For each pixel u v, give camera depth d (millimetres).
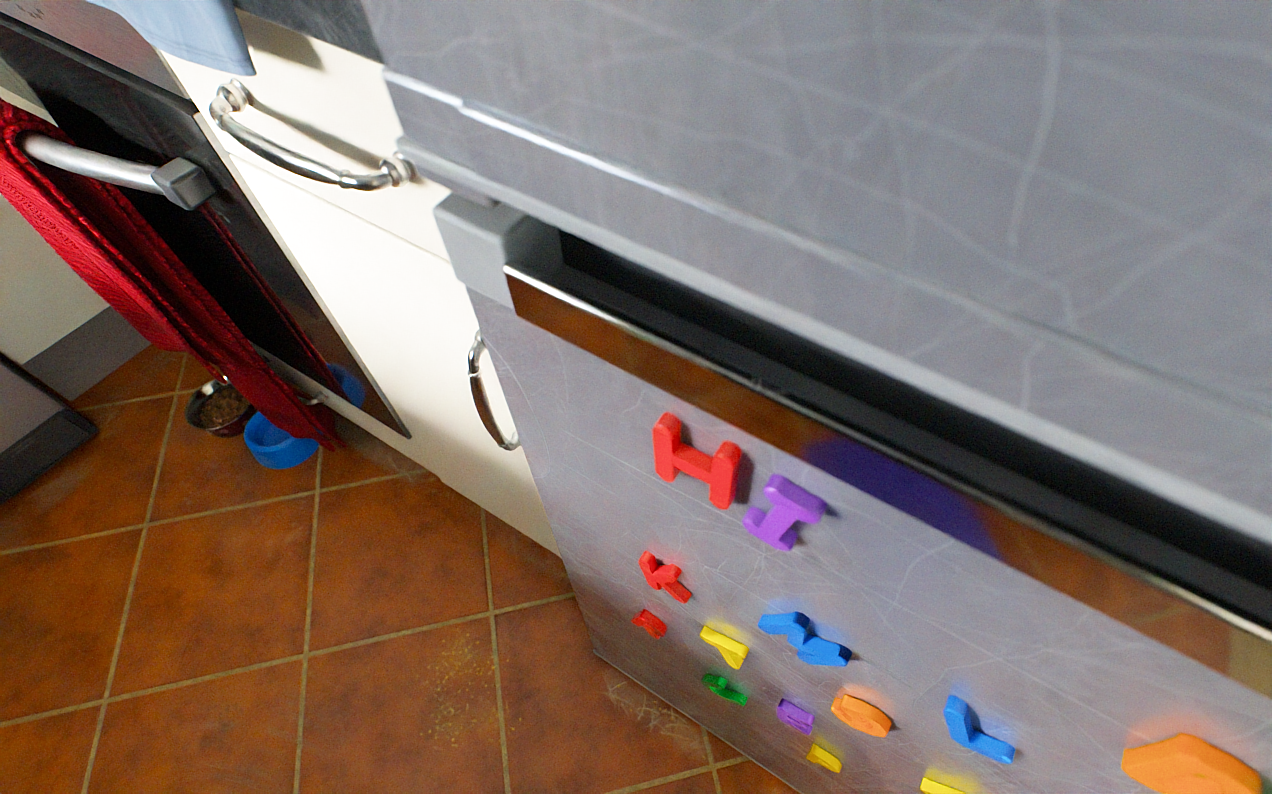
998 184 108
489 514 1085
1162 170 93
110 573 1025
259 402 1026
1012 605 204
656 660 664
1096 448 134
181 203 503
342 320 615
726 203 144
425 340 528
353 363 705
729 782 864
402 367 622
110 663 948
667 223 156
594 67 136
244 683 933
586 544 456
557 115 153
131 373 1253
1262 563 173
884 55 103
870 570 241
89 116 567
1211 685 178
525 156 166
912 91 104
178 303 820
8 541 1055
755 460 226
